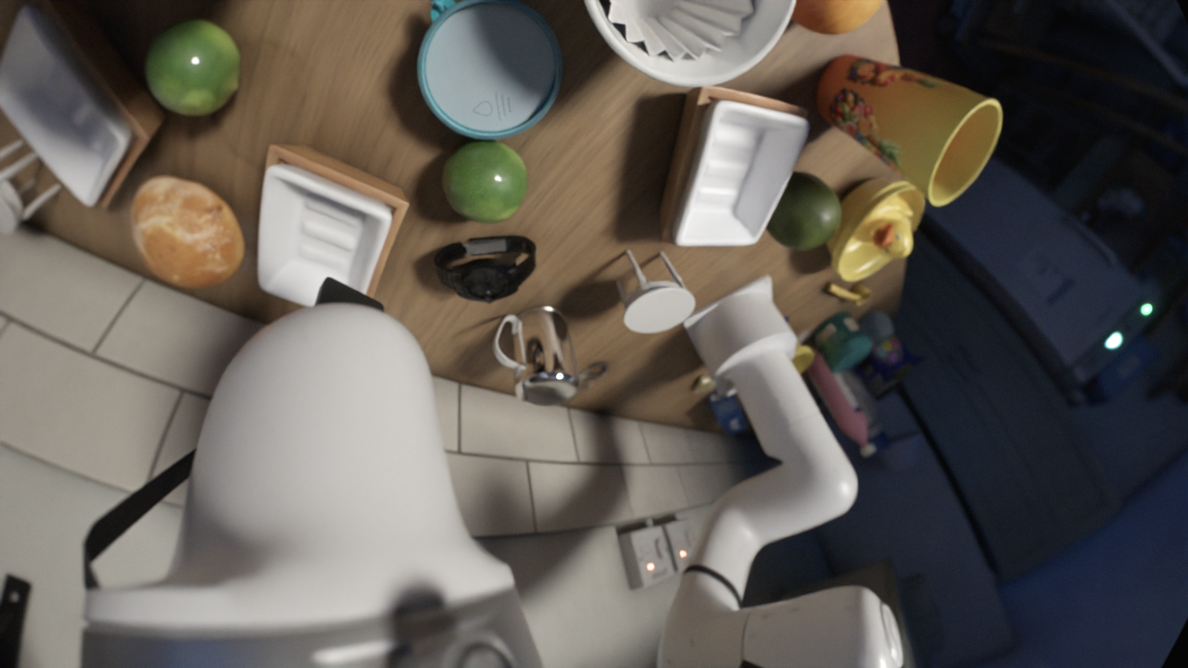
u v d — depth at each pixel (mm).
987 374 836
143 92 85
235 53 96
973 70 738
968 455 817
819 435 279
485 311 329
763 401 330
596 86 186
